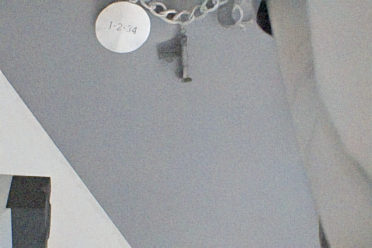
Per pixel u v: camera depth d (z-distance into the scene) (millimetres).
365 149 62
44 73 421
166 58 429
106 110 434
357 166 67
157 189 454
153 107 438
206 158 454
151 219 460
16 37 412
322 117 74
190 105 442
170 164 451
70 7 413
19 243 238
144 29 421
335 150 70
